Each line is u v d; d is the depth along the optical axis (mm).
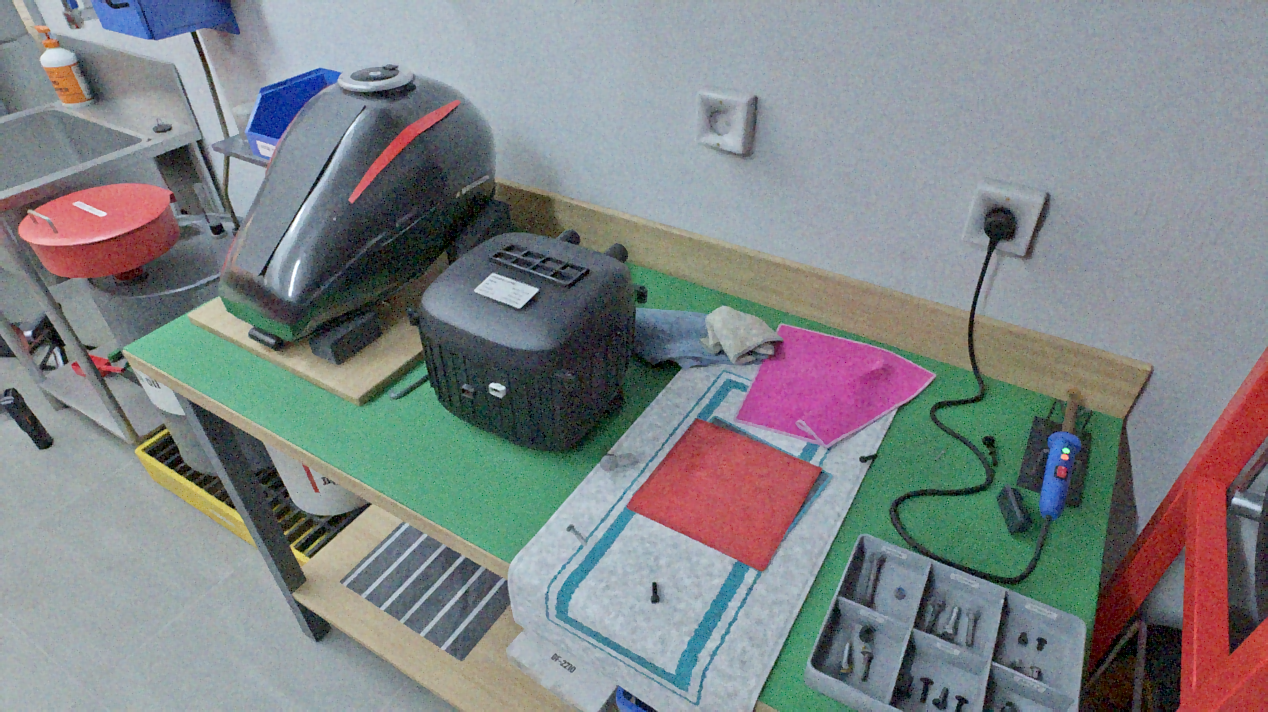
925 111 986
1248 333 930
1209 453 888
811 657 732
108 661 1703
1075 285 1008
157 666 1692
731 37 1070
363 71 1158
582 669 1426
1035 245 1007
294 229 1063
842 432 1008
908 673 751
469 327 911
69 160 2161
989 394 1087
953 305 1119
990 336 1083
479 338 903
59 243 1488
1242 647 625
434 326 939
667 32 1118
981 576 839
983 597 811
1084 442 1005
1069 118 903
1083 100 885
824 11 983
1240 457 871
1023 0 861
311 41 1546
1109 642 1126
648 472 966
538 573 846
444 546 1707
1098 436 1018
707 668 757
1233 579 1125
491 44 1304
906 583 834
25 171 2079
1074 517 909
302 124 1114
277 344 1131
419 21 1362
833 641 779
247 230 1094
